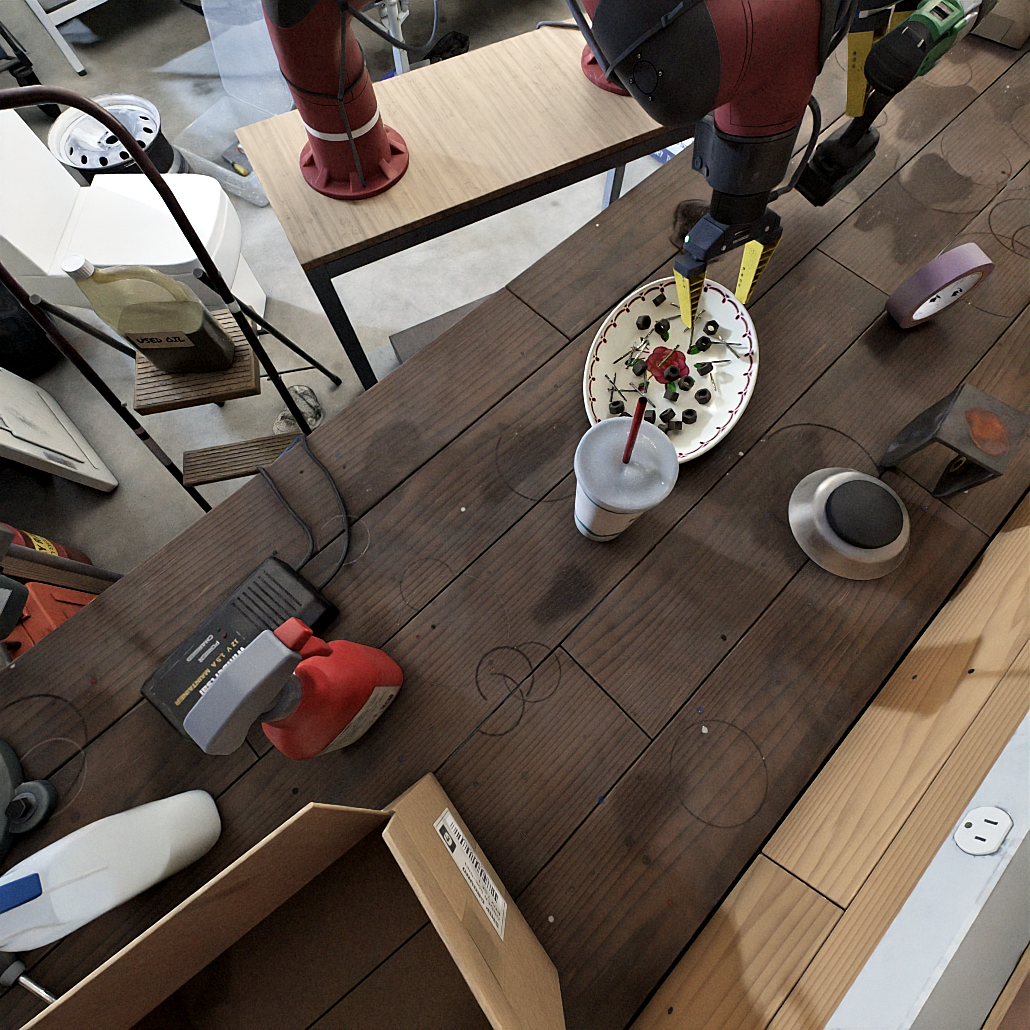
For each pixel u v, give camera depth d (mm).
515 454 643
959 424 544
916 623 572
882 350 696
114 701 545
